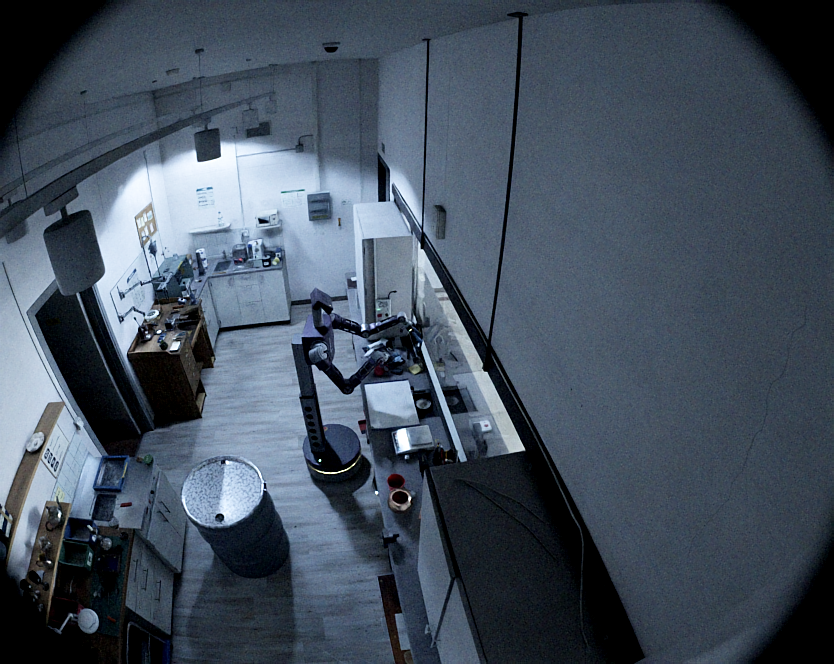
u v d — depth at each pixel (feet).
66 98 4.742
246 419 13.863
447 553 3.959
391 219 11.439
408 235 10.480
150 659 6.187
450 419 9.210
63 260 2.121
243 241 17.487
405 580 6.541
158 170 14.156
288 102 14.368
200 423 13.534
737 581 1.670
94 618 4.723
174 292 14.451
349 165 16.579
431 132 7.805
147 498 7.909
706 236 1.990
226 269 17.577
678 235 2.235
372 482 12.068
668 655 1.004
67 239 2.073
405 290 11.388
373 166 16.817
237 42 4.834
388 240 10.431
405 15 3.899
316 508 11.213
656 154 2.259
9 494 4.748
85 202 8.754
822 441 1.226
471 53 5.025
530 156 4.055
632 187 2.598
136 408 12.272
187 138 14.110
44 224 6.814
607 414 3.283
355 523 10.892
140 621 6.409
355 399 14.913
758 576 1.507
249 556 8.520
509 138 4.462
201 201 15.920
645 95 2.177
